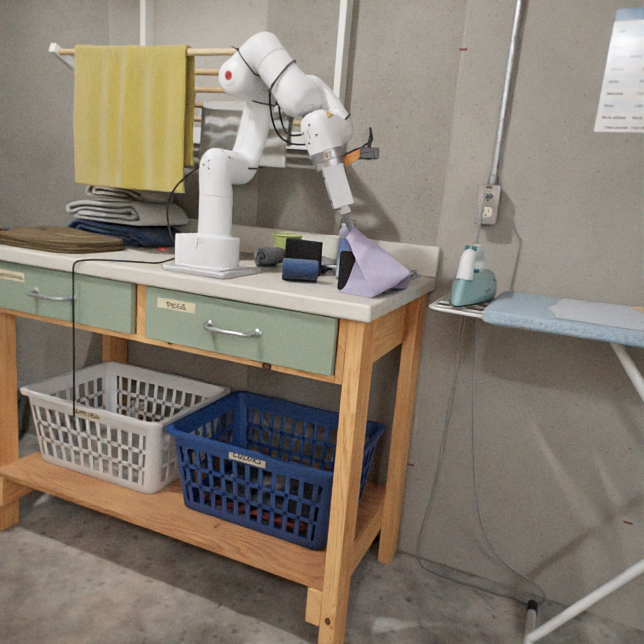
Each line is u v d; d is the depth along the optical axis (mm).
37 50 2184
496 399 1718
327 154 1260
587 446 1640
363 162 1762
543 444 1686
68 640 1453
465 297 1355
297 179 1856
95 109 1596
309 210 1857
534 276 1622
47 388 1888
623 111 1478
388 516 1815
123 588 1643
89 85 1588
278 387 2009
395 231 1757
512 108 1577
